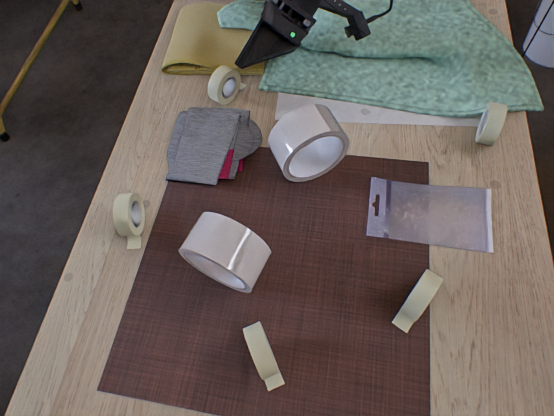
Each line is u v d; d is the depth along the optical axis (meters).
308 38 0.667
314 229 0.521
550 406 0.406
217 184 0.567
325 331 0.459
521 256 0.481
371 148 0.575
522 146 0.554
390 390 0.425
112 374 0.457
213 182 0.551
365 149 0.575
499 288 0.466
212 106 0.640
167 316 0.484
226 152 0.574
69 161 1.665
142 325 0.481
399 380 0.428
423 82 0.619
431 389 0.423
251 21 0.677
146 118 0.640
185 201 0.559
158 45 0.721
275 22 0.560
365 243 0.505
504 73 0.614
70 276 0.522
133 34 2.017
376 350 0.445
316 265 0.497
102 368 0.463
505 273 0.473
